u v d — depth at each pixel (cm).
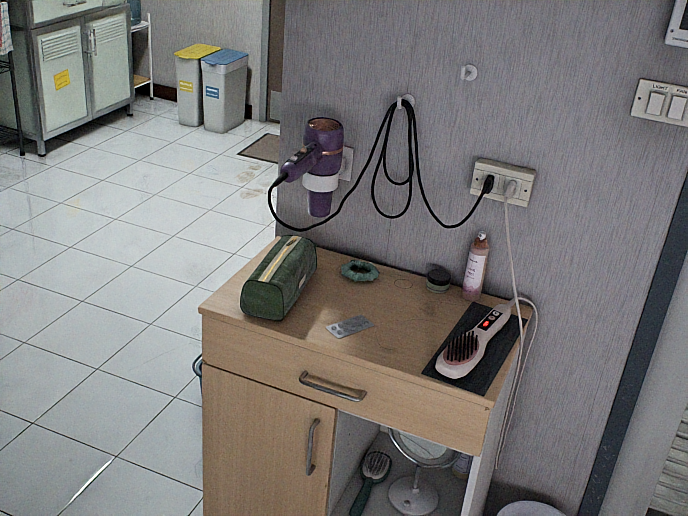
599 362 176.6
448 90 163.2
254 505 185.3
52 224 345.8
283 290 158.4
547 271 172.0
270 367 164.4
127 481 222.1
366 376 155.4
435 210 176.2
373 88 169.4
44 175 387.4
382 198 180.1
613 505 202.6
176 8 467.0
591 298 170.7
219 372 170.8
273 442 173.7
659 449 190.4
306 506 178.5
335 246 190.7
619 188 158.2
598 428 184.1
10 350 268.0
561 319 175.7
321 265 183.0
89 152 415.9
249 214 369.8
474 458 156.1
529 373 184.9
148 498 217.4
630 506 200.8
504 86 158.4
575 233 165.8
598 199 160.8
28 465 224.2
